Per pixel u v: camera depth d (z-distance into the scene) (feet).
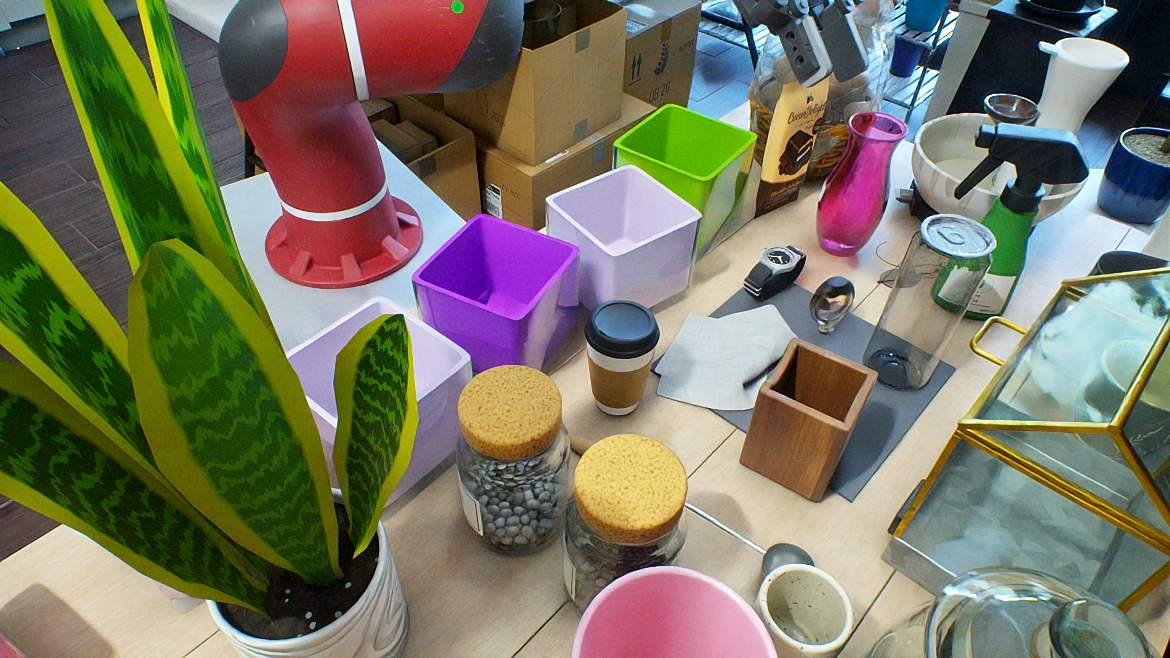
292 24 2.353
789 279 2.826
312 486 1.284
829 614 1.746
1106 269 2.491
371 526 1.494
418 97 7.942
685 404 2.413
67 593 1.934
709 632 1.532
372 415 1.414
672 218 2.648
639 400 2.421
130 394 1.239
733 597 1.442
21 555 2.005
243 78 2.506
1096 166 8.050
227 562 1.475
